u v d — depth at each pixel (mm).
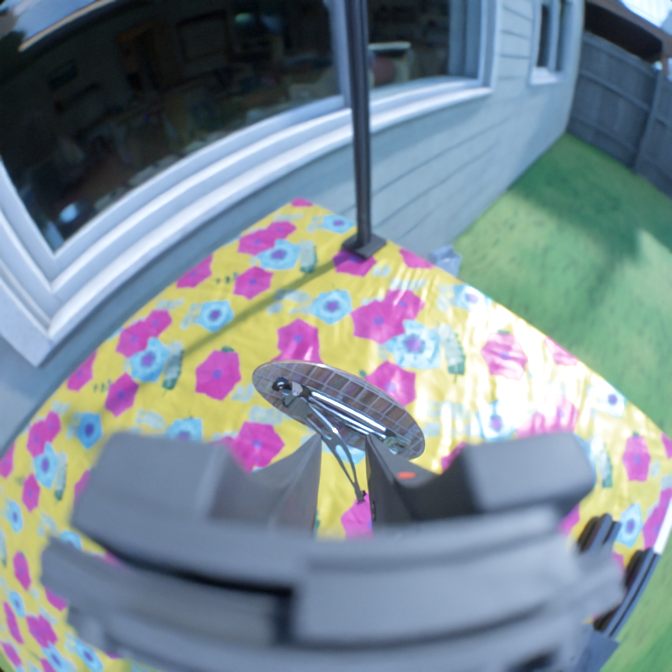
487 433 387
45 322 440
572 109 2915
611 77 2035
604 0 1035
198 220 586
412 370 446
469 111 1148
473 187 1654
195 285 566
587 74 2287
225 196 603
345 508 352
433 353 458
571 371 421
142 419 425
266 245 609
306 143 718
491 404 408
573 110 2914
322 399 158
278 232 629
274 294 538
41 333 426
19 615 174
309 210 664
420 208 1317
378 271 551
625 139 2556
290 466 92
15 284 354
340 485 368
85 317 515
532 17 970
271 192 714
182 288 565
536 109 1834
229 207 658
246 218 705
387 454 106
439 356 455
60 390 457
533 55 1240
